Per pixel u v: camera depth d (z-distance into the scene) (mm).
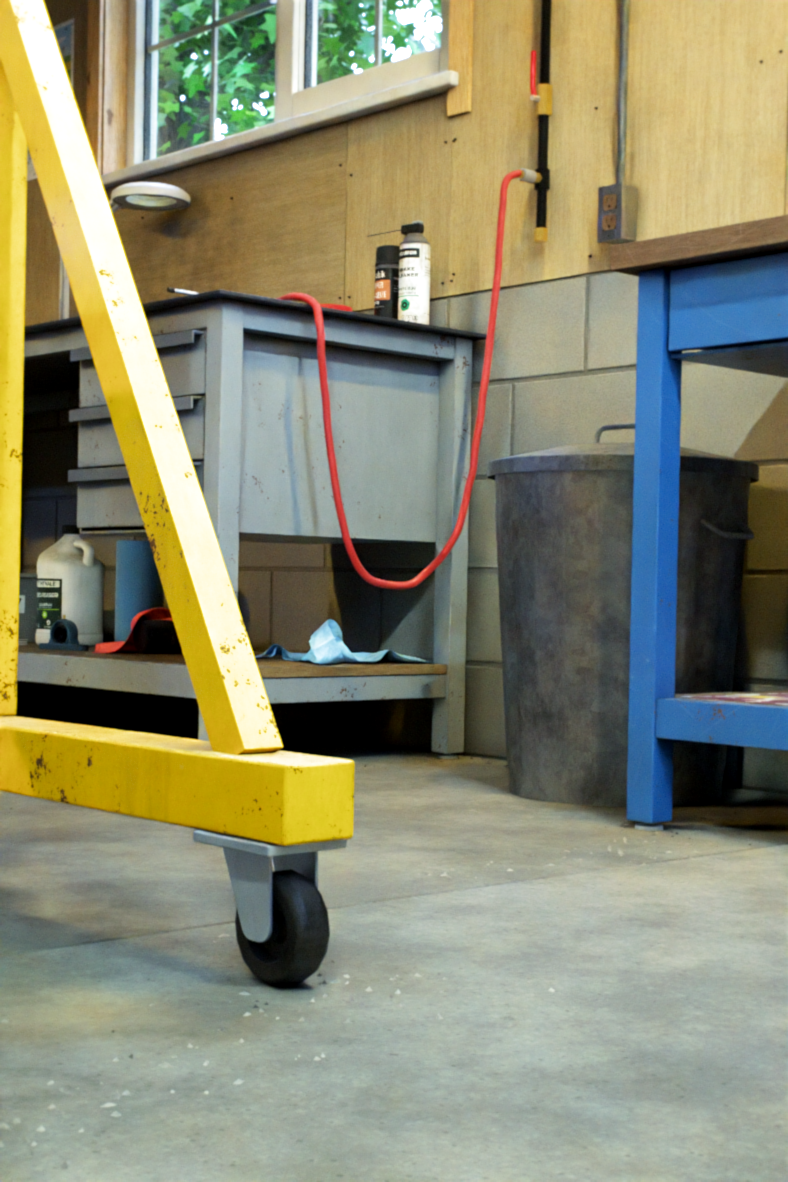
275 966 1501
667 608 2581
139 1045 1309
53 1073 1230
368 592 3944
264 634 4225
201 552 1618
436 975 1568
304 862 1539
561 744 2887
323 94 4169
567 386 3503
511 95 3631
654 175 3344
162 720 4519
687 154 3286
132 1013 1406
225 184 4369
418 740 3813
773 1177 1043
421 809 2769
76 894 1943
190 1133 1101
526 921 1837
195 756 1554
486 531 3666
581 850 2360
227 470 3215
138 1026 1365
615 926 1821
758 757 3145
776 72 3140
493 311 3435
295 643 4137
